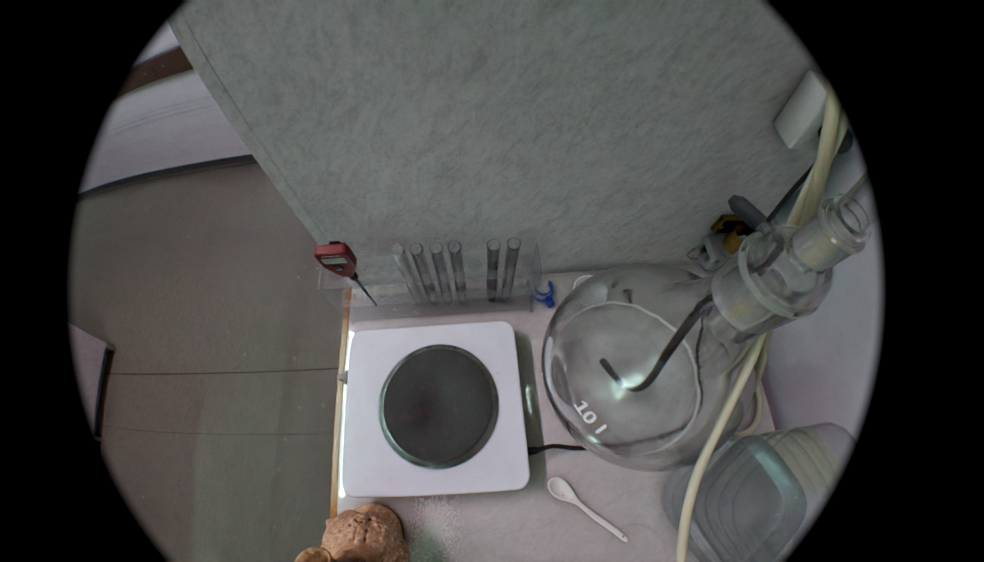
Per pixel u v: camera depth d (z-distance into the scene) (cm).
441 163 39.8
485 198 45.7
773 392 56.9
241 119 32.0
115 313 154.1
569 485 51.3
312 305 153.4
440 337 55.1
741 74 30.2
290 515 118.7
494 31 26.9
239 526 116.6
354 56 27.9
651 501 49.8
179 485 121.9
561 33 27.2
